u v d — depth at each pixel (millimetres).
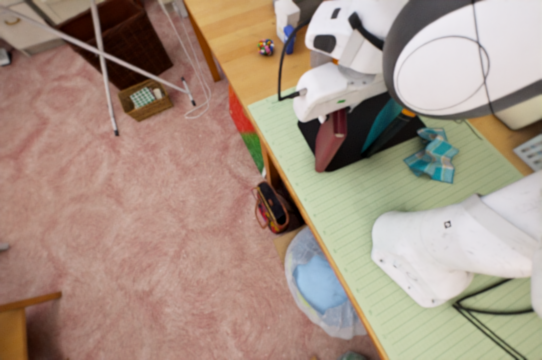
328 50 242
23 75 1671
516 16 86
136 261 1150
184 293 1089
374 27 193
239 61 659
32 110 1542
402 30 123
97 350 1007
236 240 1181
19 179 1342
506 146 534
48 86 1624
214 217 1230
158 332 1029
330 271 599
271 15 737
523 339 386
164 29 1841
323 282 588
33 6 1541
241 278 1110
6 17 1484
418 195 489
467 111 126
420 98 133
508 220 224
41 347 1016
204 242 1180
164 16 1905
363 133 550
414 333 393
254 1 768
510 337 388
